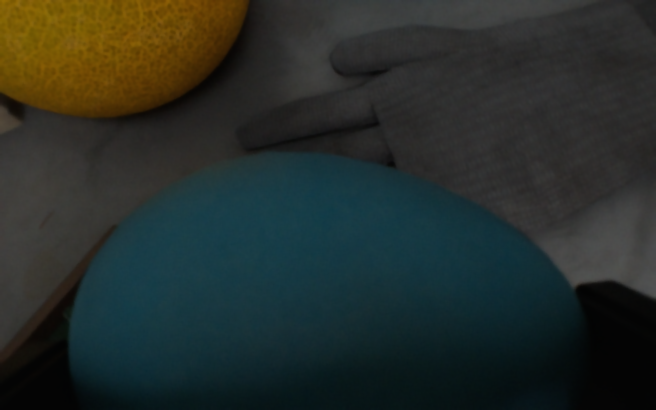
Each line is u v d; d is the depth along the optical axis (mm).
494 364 75
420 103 291
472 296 76
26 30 239
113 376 80
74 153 348
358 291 74
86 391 85
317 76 331
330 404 72
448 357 74
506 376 76
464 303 76
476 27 320
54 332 305
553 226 278
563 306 83
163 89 282
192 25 263
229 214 81
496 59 290
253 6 355
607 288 95
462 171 275
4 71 257
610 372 87
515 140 273
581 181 266
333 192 83
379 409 72
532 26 298
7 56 249
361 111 299
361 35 333
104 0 237
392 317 73
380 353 72
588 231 274
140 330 78
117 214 329
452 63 294
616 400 86
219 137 331
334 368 72
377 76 310
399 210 82
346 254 76
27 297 324
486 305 76
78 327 88
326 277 74
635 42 280
